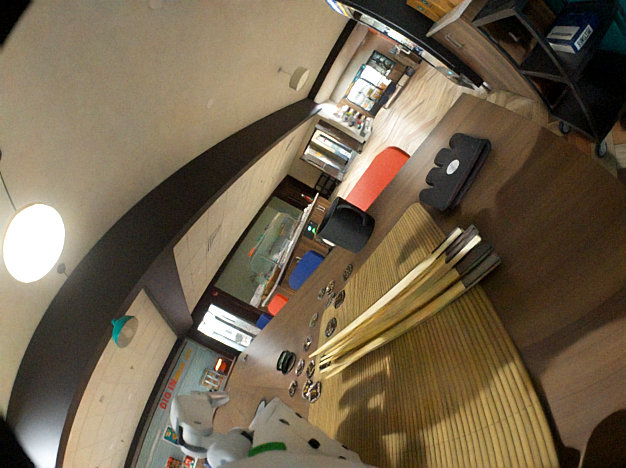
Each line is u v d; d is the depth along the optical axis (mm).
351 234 373
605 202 55
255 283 6995
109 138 1218
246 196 5260
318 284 545
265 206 8412
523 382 63
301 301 626
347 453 86
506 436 51
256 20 2071
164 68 1379
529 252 101
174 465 2216
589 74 397
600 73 318
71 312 1004
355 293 309
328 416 189
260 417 84
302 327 479
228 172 3219
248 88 3332
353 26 5523
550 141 103
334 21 4493
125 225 1858
